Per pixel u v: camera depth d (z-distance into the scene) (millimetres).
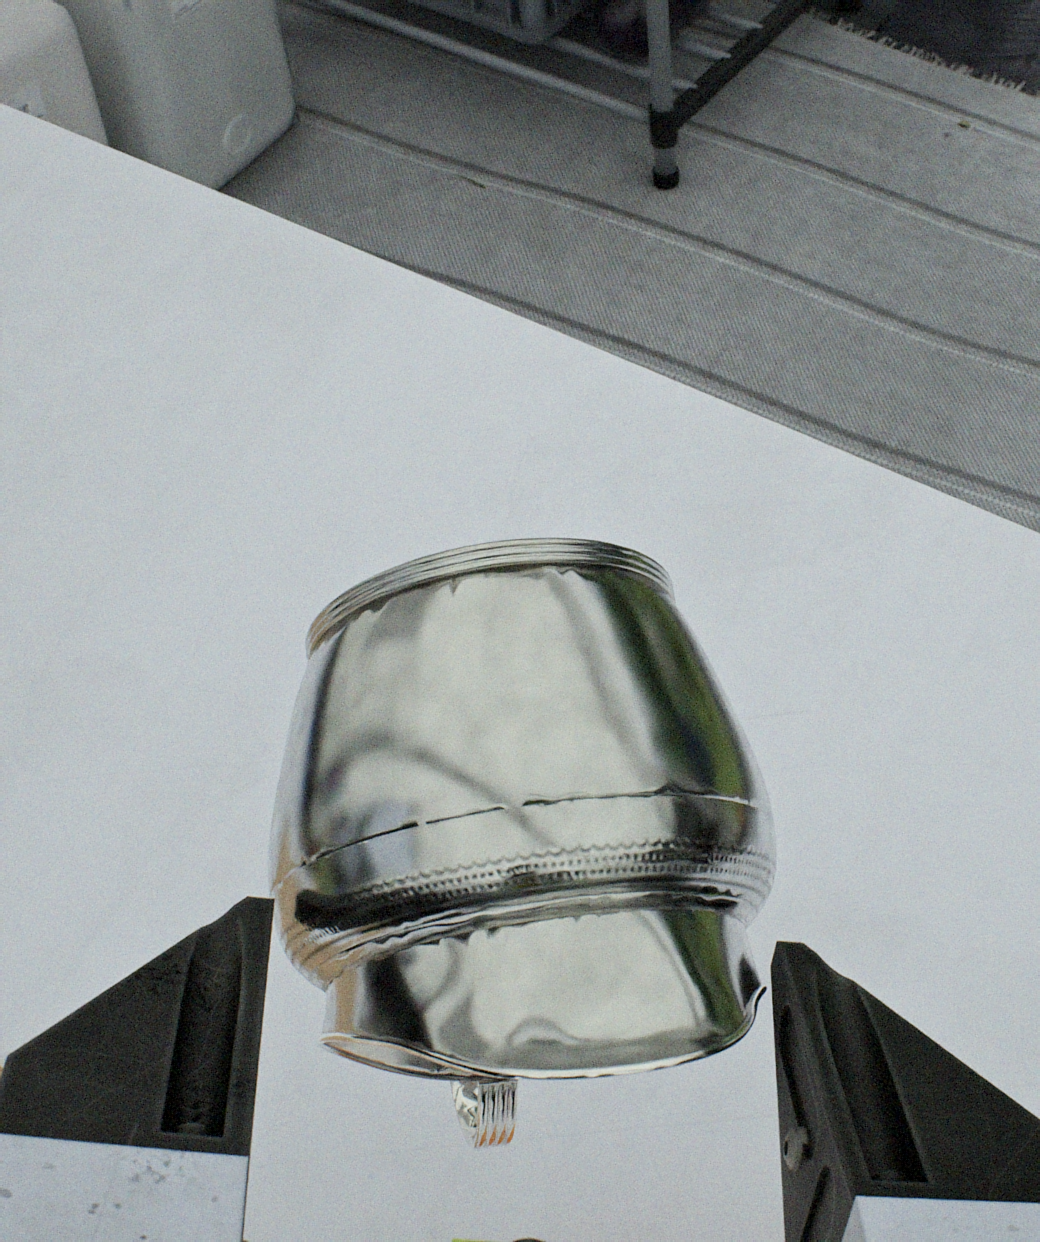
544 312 1693
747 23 1836
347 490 602
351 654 306
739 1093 471
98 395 632
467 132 1857
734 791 302
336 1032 301
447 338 643
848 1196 260
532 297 1706
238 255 673
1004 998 485
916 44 1922
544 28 1804
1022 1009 482
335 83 1916
